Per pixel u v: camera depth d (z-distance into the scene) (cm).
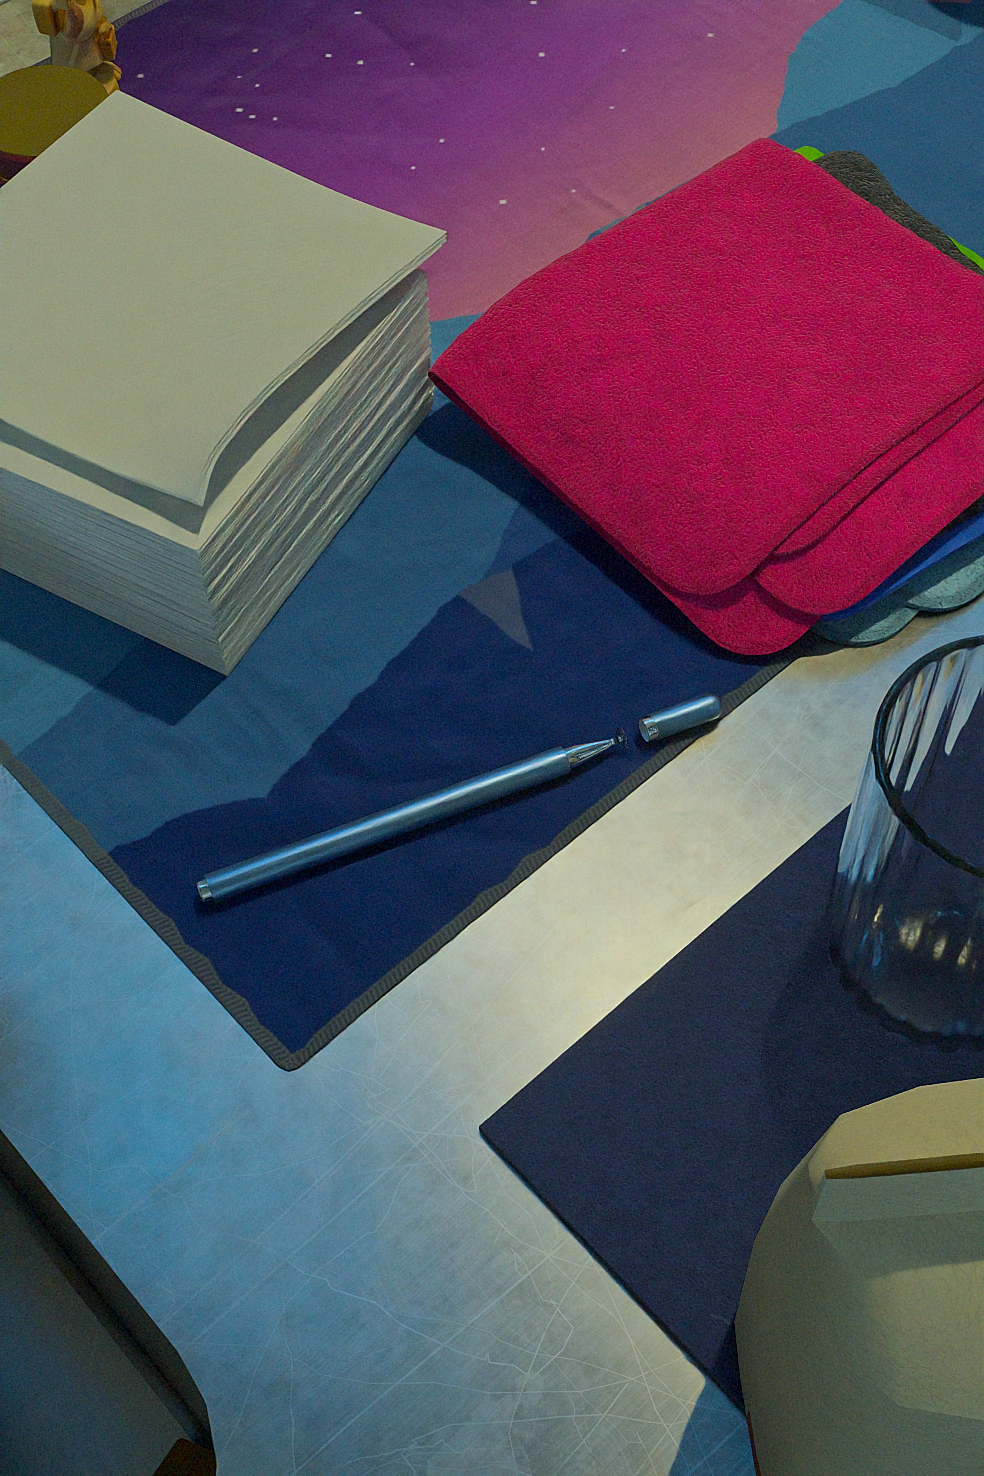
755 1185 45.4
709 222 59.1
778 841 51.0
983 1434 30.7
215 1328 44.0
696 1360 43.5
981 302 56.5
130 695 53.7
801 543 53.1
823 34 69.6
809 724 53.0
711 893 50.1
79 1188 45.9
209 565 50.0
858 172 60.5
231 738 52.9
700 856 50.8
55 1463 66.2
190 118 67.4
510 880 50.3
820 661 54.2
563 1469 42.2
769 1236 36.4
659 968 49.0
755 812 51.5
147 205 56.0
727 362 55.8
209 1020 48.3
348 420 54.1
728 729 53.0
